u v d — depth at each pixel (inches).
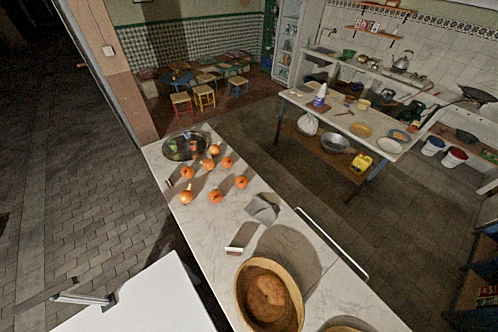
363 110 73.93
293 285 27.23
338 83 125.70
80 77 171.42
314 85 88.14
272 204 39.19
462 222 74.92
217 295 28.32
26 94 148.20
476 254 61.91
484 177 88.93
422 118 105.90
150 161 47.75
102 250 65.49
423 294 57.15
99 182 86.51
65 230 69.98
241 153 101.96
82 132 112.63
